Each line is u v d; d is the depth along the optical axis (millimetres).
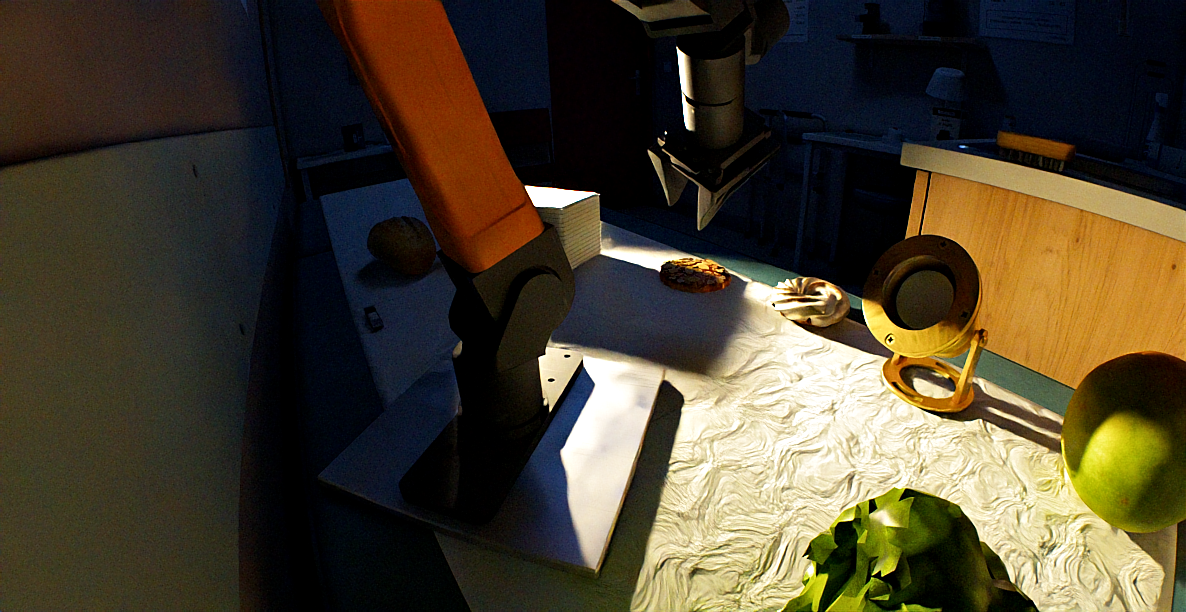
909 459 298
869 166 2190
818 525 261
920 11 1675
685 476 314
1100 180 340
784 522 267
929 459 294
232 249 389
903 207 1752
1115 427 181
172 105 282
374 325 531
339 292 652
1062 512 219
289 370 634
